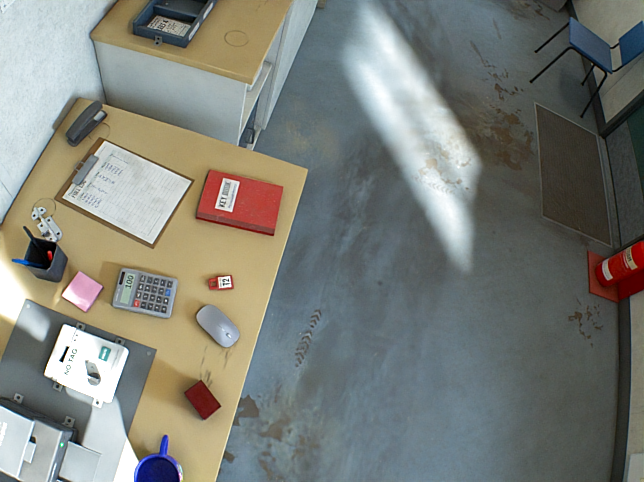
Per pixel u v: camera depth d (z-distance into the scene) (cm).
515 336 204.3
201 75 122.3
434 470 169.3
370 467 165.1
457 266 213.3
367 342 187.3
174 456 89.6
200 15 120.0
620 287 229.4
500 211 234.6
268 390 170.1
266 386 170.6
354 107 241.6
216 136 147.1
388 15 286.8
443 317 200.1
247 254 113.6
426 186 229.5
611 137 281.5
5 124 90.4
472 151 248.5
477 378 190.9
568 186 257.5
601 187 266.5
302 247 199.2
